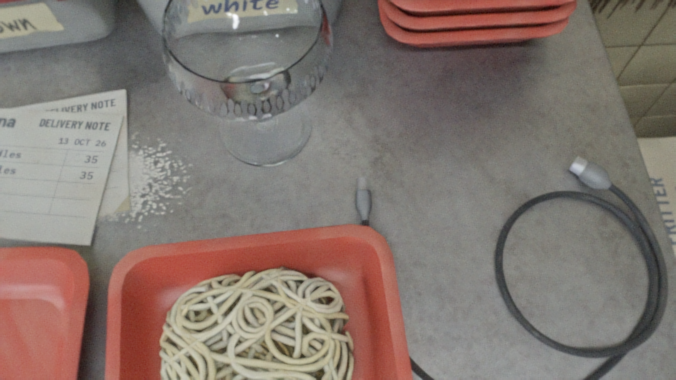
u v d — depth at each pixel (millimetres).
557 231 401
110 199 412
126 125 437
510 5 401
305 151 429
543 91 450
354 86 453
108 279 389
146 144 433
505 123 438
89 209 406
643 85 885
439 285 386
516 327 374
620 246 396
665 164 813
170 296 379
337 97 449
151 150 431
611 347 368
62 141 430
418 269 391
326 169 423
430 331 373
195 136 435
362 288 377
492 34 434
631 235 400
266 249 368
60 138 431
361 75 457
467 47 468
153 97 450
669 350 366
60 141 430
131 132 437
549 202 411
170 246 365
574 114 441
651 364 363
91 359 367
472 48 468
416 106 445
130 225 406
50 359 363
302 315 333
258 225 405
